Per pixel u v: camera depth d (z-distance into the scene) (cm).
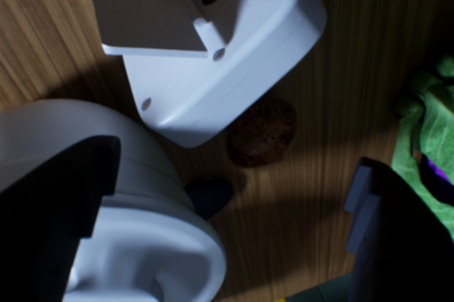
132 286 13.2
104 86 19.3
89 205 6.7
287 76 22.4
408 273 5.3
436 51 24.8
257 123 20.6
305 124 25.7
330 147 28.2
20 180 6.1
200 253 14.8
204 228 14.1
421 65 25.3
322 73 23.1
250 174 27.5
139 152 15.5
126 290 13.2
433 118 22.1
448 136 20.3
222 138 24.2
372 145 29.6
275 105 21.2
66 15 16.4
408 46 23.8
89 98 19.5
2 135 14.1
